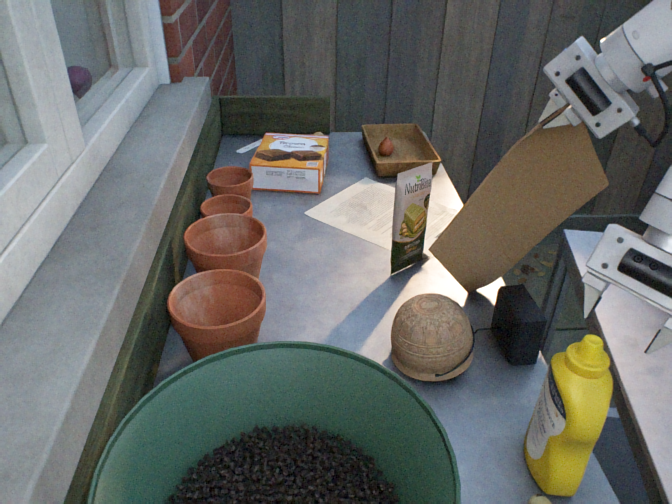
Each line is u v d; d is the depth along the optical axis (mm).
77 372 449
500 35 2107
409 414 554
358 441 610
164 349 791
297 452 608
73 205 661
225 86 1772
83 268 568
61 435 409
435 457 512
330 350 605
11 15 528
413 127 1447
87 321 500
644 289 532
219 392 598
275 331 827
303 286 921
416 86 2204
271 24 2040
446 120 2281
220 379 595
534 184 814
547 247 2637
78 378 445
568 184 843
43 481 379
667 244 511
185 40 1146
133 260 593
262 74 2138
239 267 810
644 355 993
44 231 584
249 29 2036
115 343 531
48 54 602
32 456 383
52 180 606
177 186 815
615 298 1129
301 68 2126
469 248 807
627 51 610
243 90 2159
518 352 763
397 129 1444
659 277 514
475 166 2406
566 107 727
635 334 1039
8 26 533
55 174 613
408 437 555
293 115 1444
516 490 618
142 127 892
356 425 609
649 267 519
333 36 2078
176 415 567
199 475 596
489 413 707
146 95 990
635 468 1350
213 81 1519
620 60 617
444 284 934
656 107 2320
